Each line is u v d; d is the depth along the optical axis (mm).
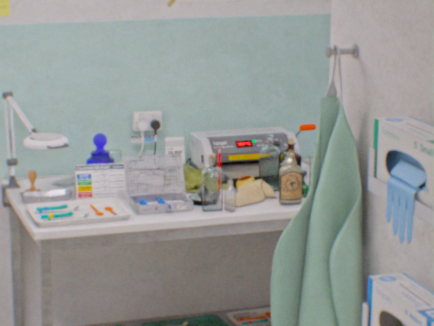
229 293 5259
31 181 4550
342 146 2317
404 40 2129
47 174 4876
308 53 5122
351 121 2363
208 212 4387
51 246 4199
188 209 4396
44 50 4760
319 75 5160
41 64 4768
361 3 2284
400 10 2135
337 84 2414
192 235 4359
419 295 2019
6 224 4873
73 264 5002
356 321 2311
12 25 4697
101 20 4813
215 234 4387
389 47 2186
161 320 5026
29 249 4927
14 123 4786
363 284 2359
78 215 4318
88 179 4547
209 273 5208
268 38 5049
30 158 4838
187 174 4752
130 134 4950
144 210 4349
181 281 5174
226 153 4836
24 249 4920
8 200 4709
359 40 2304
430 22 2034
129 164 4487
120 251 5055
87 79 4842
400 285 2067
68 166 4896
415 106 2107
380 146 2035
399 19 2141
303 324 2369
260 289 5303
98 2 4792
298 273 2388
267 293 5318
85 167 4547
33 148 4369
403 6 2123
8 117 4773
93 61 4833
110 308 5098
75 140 4882
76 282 5023
